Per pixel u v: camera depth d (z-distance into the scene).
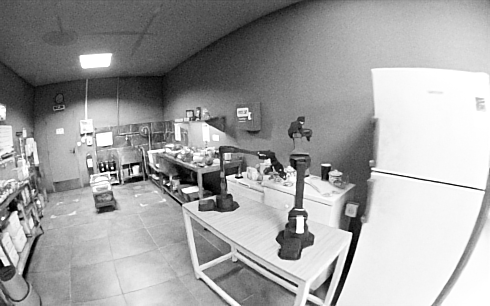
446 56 0.806
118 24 1.805
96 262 1.579
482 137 0.410
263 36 2.238
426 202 0.687
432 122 0.635
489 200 0.390
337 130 1.753
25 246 1.078
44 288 0.844
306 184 1.519
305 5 1.692
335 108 1.732
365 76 1.440
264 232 1.101
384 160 0.867
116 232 2.296
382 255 0.879
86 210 2.816
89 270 1.414
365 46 1.362
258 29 2.276
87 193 3.652
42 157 3.157
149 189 4.180
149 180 4.859
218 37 2.879
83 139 3.935
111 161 4.289
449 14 0.614
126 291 1.295
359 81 1.495
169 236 2.373
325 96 1.790
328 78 1.726
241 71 2.647
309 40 1.782
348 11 1.367
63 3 0.871
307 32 1.774
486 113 0.371
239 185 1.950
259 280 1.627
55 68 2.346
